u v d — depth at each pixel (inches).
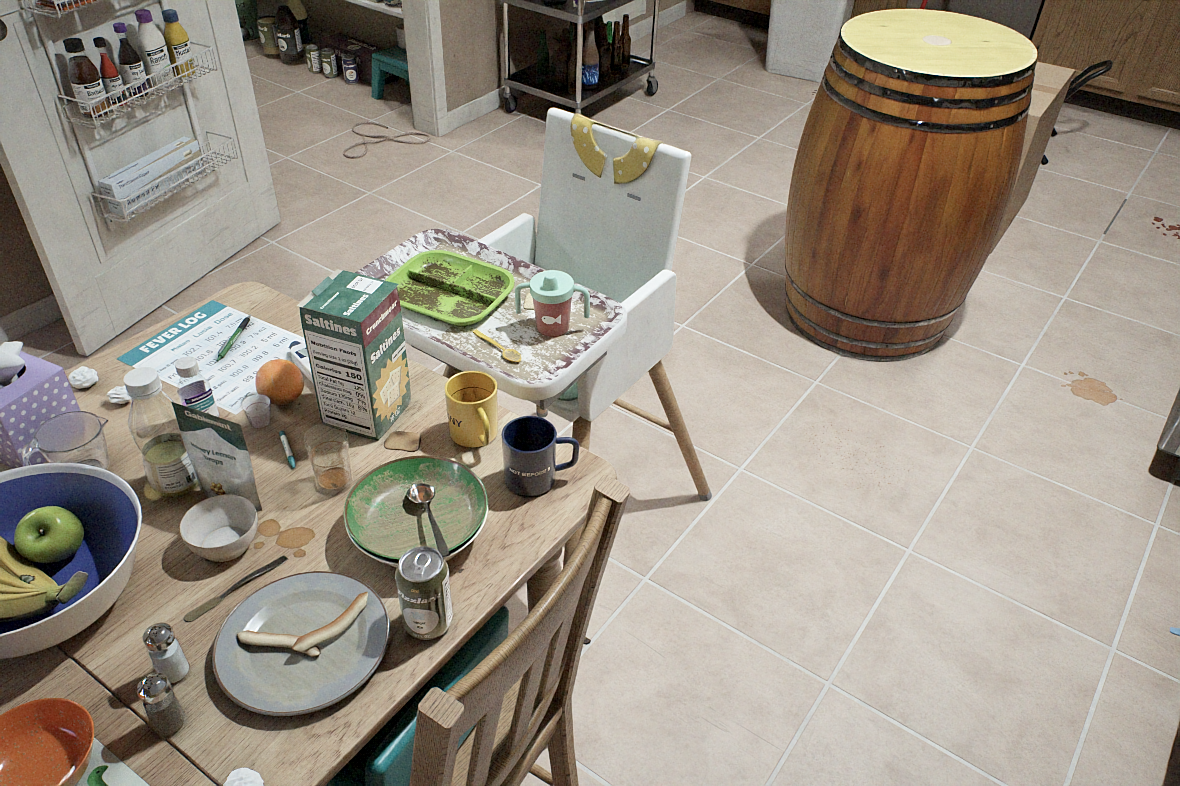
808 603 88.03
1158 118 172.82
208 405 59.48
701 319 122.55
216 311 69.95
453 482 55.42
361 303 55.27
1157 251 139.06
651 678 81.35
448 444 59.82
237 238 129.63
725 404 109.60
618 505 45.70
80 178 104.38
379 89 170.72
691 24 208.04
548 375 64.18
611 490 45.91
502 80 169.73
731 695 80.35
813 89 182.17
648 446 103.71
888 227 103.01
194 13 112.50
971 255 106.57
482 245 74.61
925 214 101.37
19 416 54.99
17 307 113.58
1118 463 104.09
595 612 86.44
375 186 147.11
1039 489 100.59
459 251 75.30
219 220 125.51
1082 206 149.02
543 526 54.77
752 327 121.53
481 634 53.21
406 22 151.61
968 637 85.77
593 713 78.63
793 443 104.84
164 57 105.79
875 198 101.90
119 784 42.33
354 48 177.34
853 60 99.19
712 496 98.18
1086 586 90.77
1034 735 78.58
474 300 70.27
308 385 63.83
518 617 85.75
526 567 52.41
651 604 87.33
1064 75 135.43
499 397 109.27
